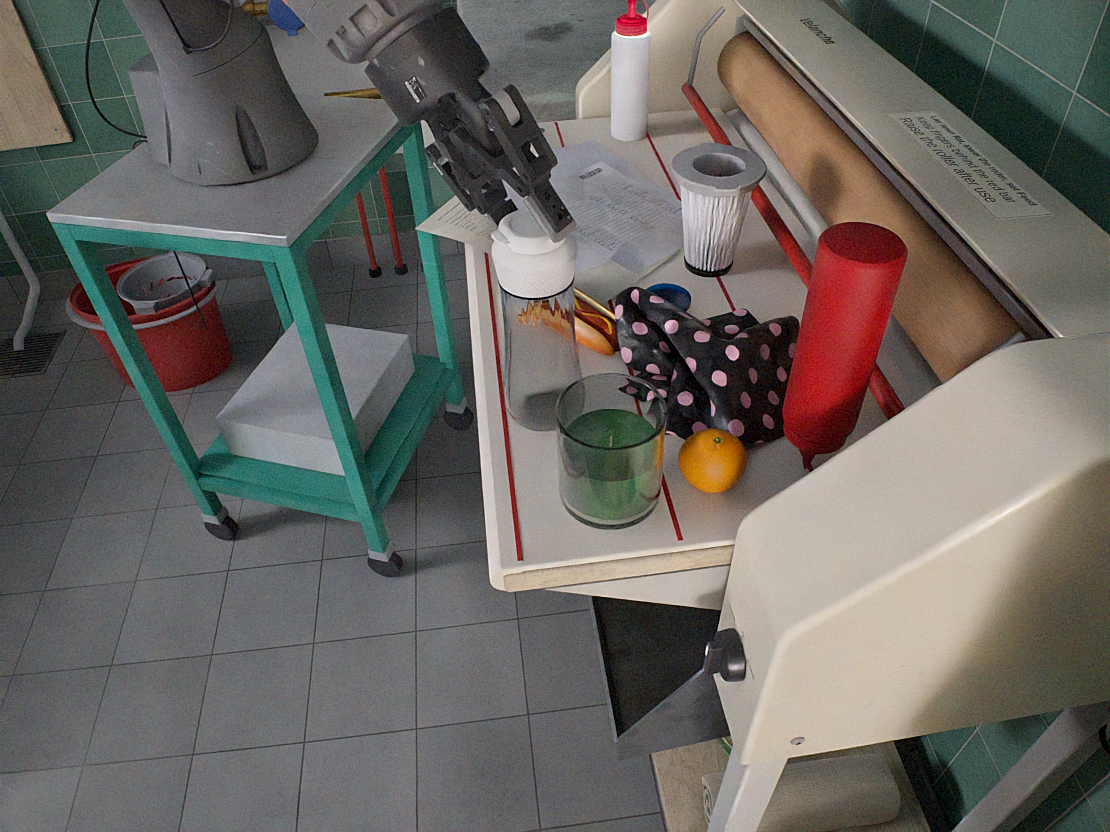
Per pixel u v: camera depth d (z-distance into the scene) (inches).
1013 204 23.84
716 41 42.81
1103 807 31.59
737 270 33.08
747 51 40.34
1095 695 24.71
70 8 74.04
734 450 23.20
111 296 50.03
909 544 17.90
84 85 79.19
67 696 56.96
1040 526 17.19
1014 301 22.48
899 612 18.98
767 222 32.80
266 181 46.75
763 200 33.58
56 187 86.16
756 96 38.07
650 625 35.93
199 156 45.84
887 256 18.73
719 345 25.79
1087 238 22.39
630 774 51.75
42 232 89.57
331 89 82.48
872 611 18.76
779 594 19.83
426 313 89.91
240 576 64.48
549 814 50.08
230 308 92.30
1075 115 29.32
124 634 60.75
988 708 24.06
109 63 78.09
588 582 23.39
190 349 79.01
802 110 34.66
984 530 17.00
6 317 93.22
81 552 66.78
